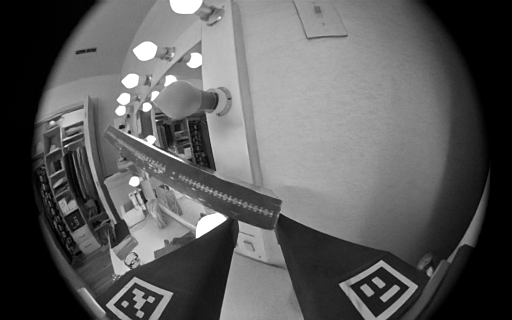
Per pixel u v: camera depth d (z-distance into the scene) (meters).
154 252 0.345
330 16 0.102
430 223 0.098
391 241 0.161
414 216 0.127
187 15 0.202
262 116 0.220
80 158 0.561
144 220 0.546
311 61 0.155
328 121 0.176
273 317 0.165
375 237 0.180
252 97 0.216
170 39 0.260
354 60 0.124
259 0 0.132
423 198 0.112
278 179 0.243
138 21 0.314
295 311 0.172
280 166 0.234
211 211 0.323
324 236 0.051
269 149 0.233
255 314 0.177
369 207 0.177
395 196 0.148
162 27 0.263
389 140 0.137
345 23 0.100
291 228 0.067
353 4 0.070
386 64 0.099
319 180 0.209
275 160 0.235
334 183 0.199
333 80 0.152
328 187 0.205
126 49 0.540
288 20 0.138
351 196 0.190
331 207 0.212
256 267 0.328
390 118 0.127
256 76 0.200
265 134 0.228
